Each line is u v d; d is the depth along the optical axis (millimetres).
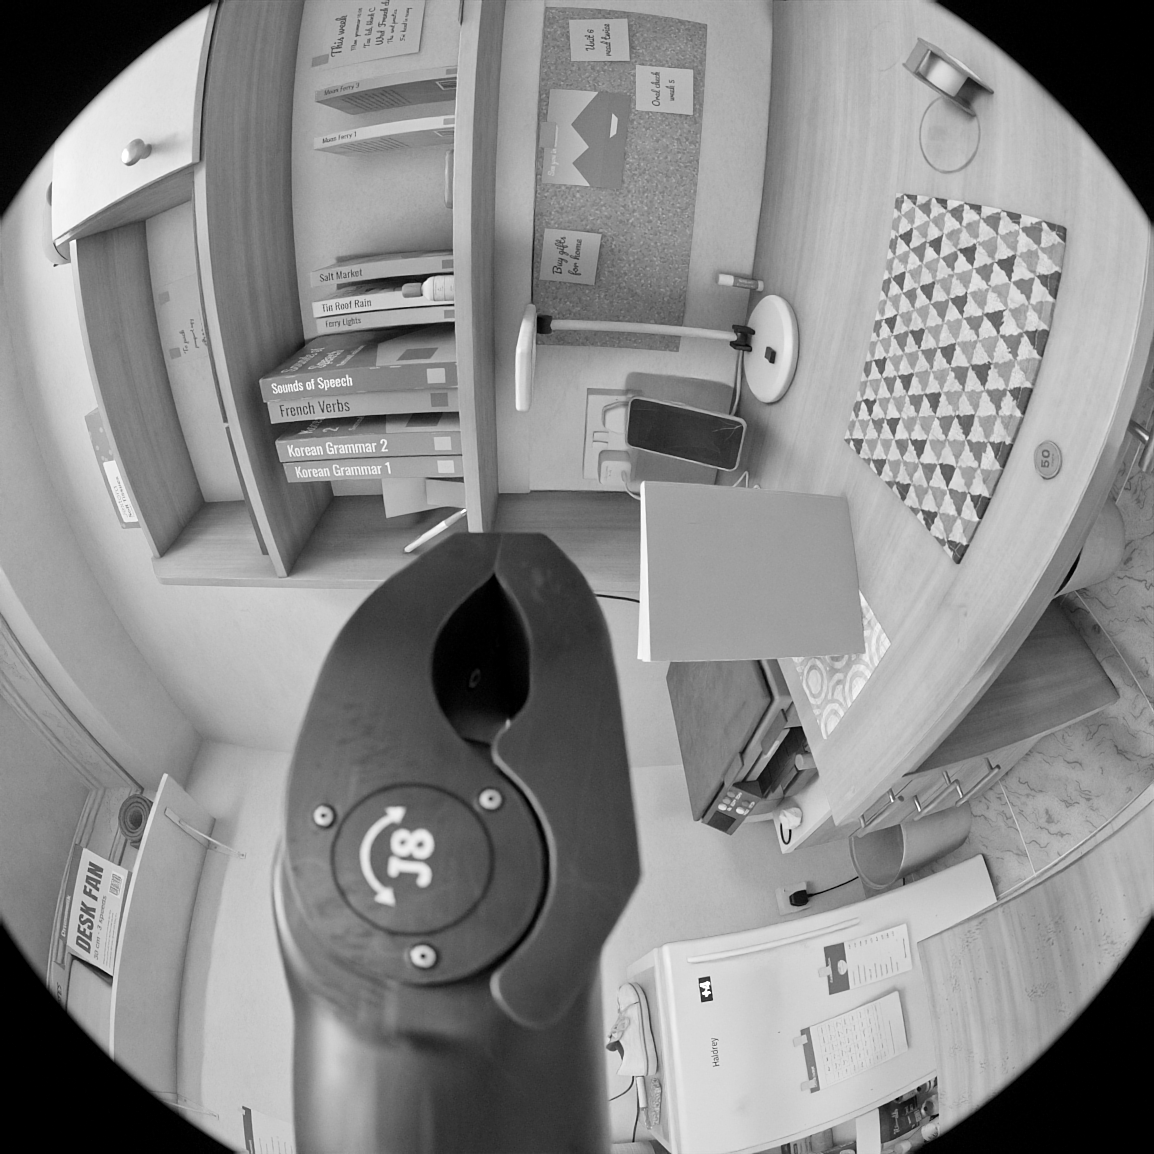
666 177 530
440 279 455
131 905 684
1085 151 81
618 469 771
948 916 659
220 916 954
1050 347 181
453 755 83
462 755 83
